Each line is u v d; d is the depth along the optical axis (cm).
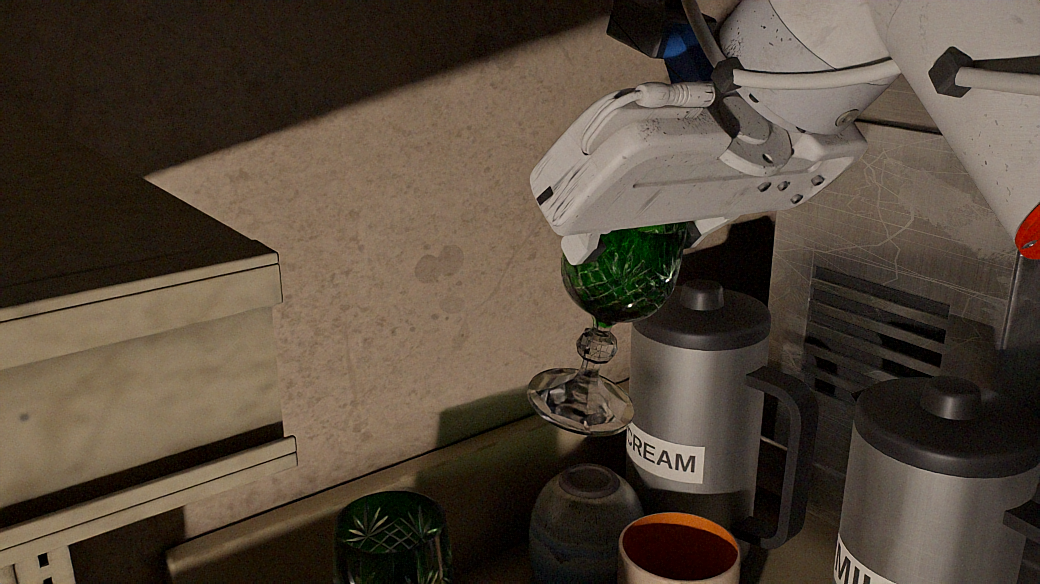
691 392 67.6
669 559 68.5
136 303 14.3
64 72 49.7
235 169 56.8
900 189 66.3
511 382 75.2
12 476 14.4
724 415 68.2
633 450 72.7
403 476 68.3
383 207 63.7
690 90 44.2
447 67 63.8
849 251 70.6
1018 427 52.8
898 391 56.9
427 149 64.6
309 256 61.3
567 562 67.7
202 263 15.0
